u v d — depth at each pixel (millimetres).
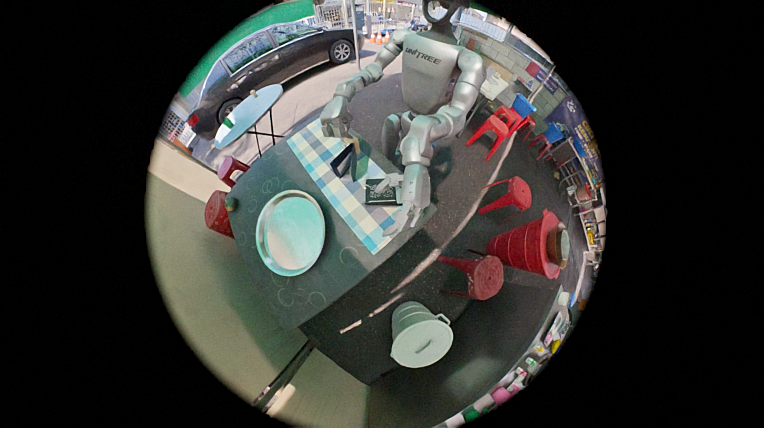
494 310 642
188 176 584
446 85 294
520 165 1372
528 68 736
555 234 385
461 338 663
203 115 892
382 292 1046
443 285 1043
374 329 955
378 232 441
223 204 623
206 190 828
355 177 490
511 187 823
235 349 297
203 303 323
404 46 253
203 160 1595
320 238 435
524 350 216
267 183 498
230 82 913
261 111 663
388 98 1648
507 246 795
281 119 1619
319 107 1634
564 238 380
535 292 434
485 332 549
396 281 1068
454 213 1206
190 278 322
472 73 193
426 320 617
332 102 320
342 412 316
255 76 1181
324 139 543
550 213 504
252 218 459
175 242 303
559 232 393
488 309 698
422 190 250
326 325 961
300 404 249
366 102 1624
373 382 762
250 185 500
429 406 264
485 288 626
